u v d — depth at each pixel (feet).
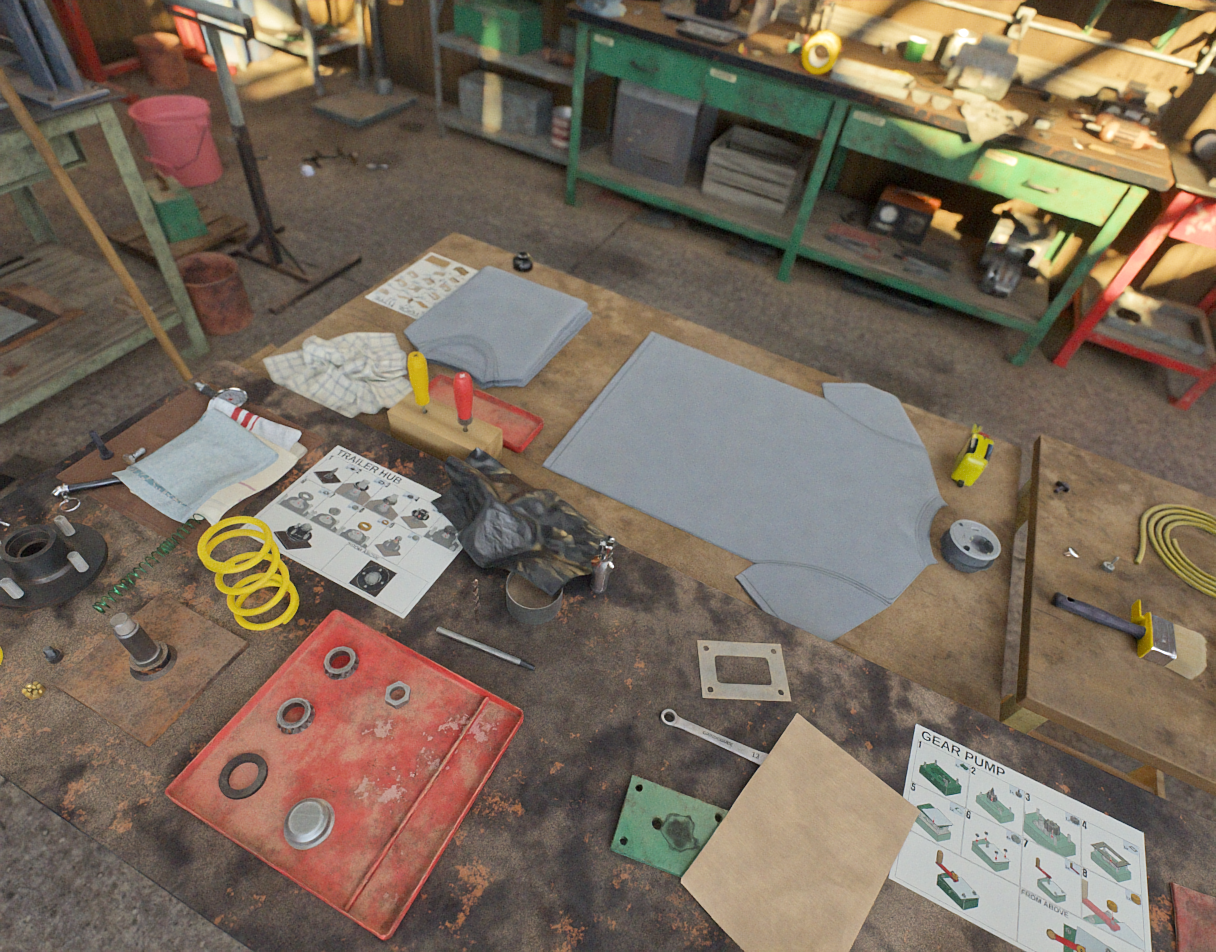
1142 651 3.455
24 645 2.814
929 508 4.216
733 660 3.175
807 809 2.759
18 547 2.901
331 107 12.869
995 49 8.598
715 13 9.567
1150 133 8.540
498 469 3.825
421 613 3.138
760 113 9.508
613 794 2.709
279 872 2.394
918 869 2.661
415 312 4.922
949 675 3.452
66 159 6.318
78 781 2.506
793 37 9.933
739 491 4.111
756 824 2.693
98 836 2.399
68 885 4.530
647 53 9.654
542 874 2.491
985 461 4.257
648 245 11.189
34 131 5.541
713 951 2.397
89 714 2.666
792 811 2.746
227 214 9.764
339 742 2.706
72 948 4.316
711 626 3.283
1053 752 3.065
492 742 2.780
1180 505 4.264
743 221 10.630
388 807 2.570
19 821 4.737
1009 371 10.024
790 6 10.384
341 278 9.508
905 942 2.489
